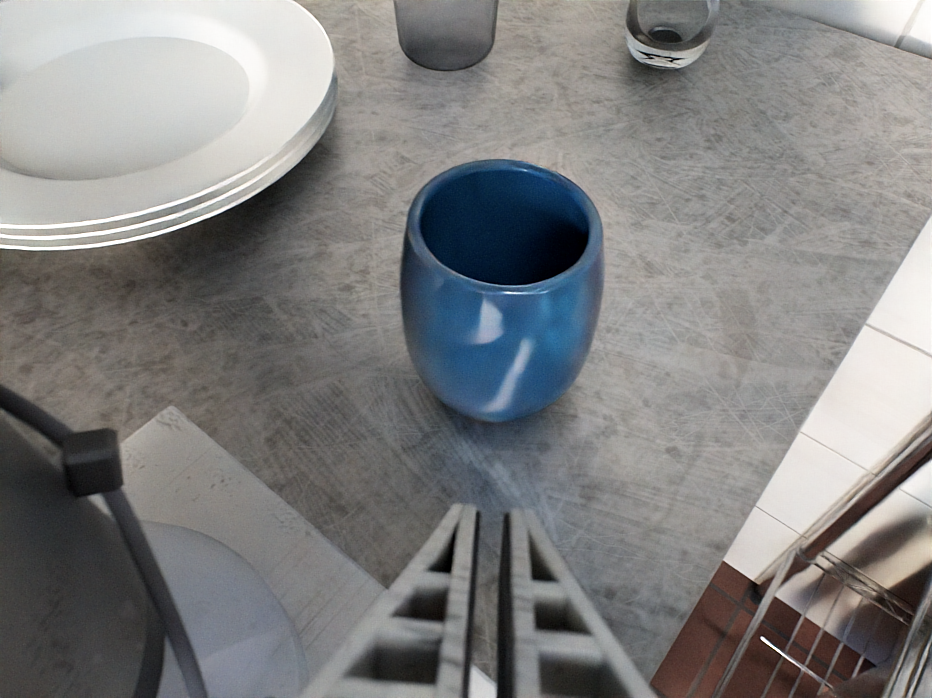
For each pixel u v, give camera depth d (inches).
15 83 16.68
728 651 41.73
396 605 3.52
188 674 5.92
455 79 18.41
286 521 10.17
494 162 10.33
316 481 11.17
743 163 16.25
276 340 12.95
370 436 11.69
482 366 9.74
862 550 35.55
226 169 13.87
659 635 9.74
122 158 14.96
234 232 14.75
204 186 13.50
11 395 5.23
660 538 10.61
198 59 17.40
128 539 5.49
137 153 15.07
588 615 3.52
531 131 17.00
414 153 16.45
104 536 5.47
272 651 8.20
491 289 8.78
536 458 11.44
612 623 9.83
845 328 13.18
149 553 5.61
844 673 41.03
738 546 42.90
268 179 14.48
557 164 16.21
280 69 16.32
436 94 17.97
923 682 24.14
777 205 15.35
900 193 15.60
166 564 6.90
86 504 5.46
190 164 14.12
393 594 3.60
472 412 10.93
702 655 41.58
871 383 28.58
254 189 14.27
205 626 6.81
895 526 32.91
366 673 3.25
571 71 18.66
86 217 12.94
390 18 20.37
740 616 42.98
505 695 2.99
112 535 5.72
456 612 3.48
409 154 16.42
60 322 13.20
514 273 12.40
